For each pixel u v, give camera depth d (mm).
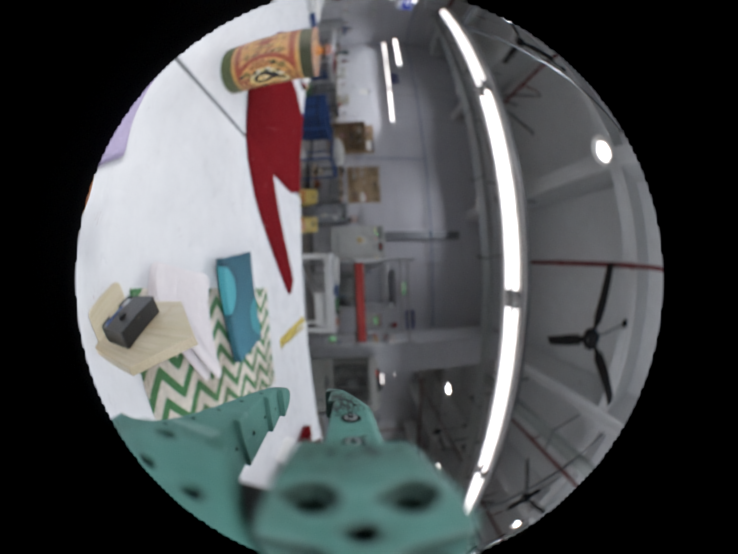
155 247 239
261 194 624
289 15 493
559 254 3607
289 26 564
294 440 704
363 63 5737
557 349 3618
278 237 792
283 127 775
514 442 4480
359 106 5868
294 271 1037
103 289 135
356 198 6044
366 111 5890
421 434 12051
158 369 219
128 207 174
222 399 370
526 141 3961
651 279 1327
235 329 417
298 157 1051
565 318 3460
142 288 209
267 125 612
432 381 11823
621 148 1106
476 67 987
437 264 6275
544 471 2930
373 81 5814
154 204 227
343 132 5897
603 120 1241
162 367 228
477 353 4567
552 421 3327
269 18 352
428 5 3167
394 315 6308
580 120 2166
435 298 6333
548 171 3534
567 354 3310
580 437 2326
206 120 312
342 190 5529
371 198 6063
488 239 4165
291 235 998
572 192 2802
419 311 6334
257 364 565
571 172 2314
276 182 779
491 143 1151
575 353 3094
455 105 5982
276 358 726
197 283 339
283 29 519
